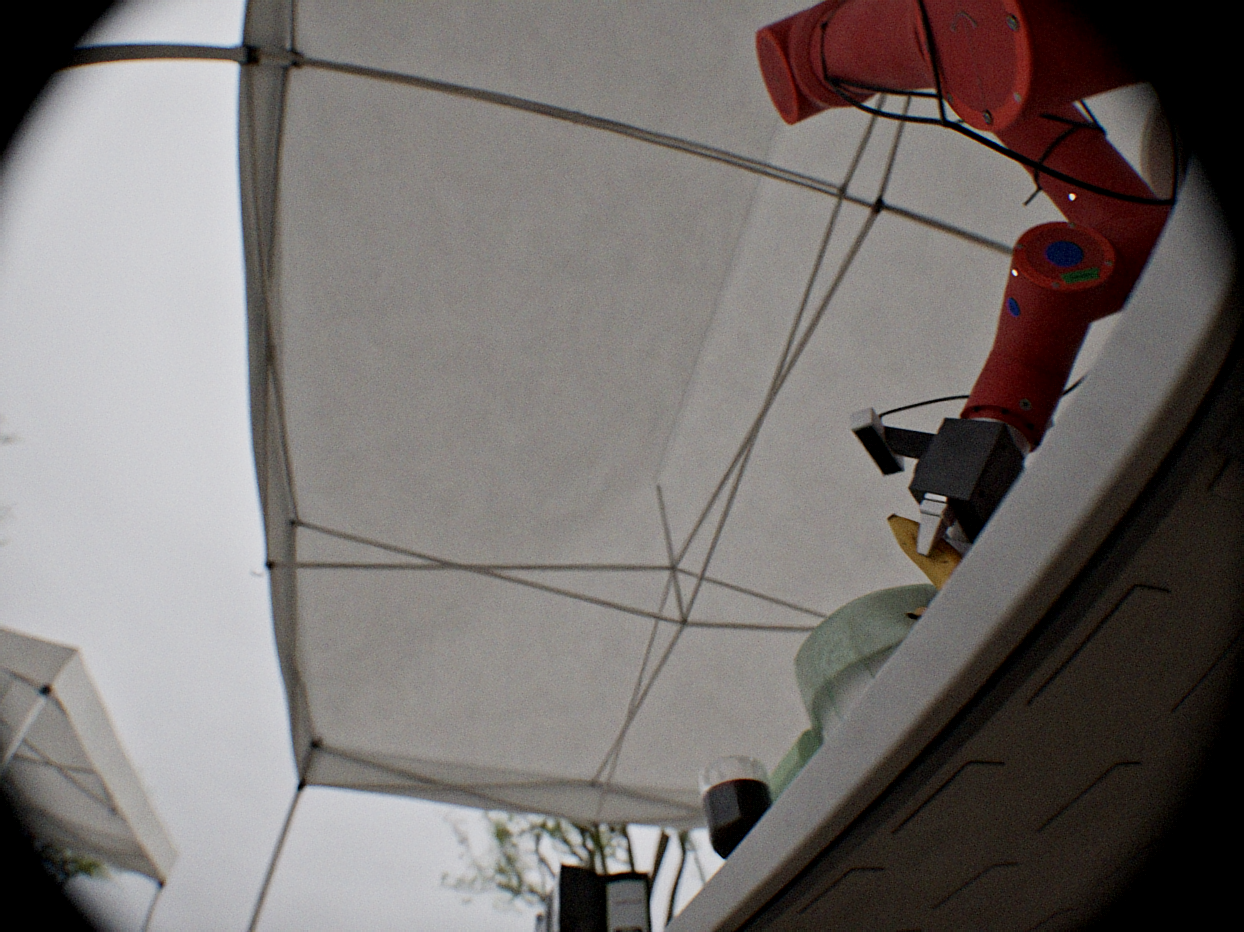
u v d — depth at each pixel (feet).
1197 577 0.902
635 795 10.354
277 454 6.344
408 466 7.295
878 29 1.367
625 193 6.481
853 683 1.780
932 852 1.436
